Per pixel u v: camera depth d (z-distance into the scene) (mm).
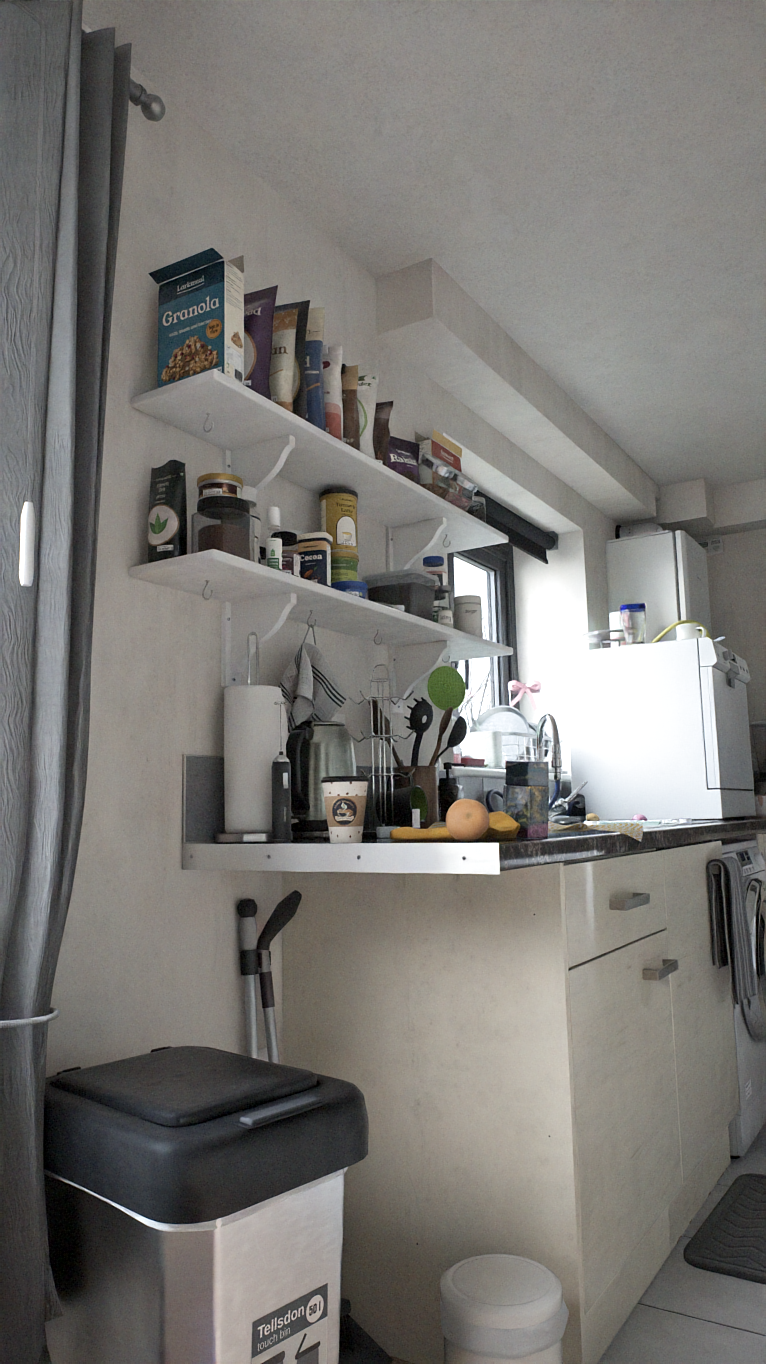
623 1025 1802
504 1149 1600
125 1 1614
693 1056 2196
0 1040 1172
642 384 3117
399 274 2425
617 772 3166
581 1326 1503
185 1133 1032
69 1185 1140
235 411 1694
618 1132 1726
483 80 1806
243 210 2004
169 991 1621
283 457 1813
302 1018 1845
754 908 2713
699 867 2402
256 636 1766
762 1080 2798
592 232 2290
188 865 1662
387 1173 1712
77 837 1237
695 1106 2173
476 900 1676
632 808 3126
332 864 1501
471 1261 1455
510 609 3787
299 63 1755
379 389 2432
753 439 3607
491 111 1886
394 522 2361
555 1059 1570
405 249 2342
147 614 1658
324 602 1850
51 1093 1195
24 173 1352
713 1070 2338
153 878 1614
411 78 1797
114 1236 1069
